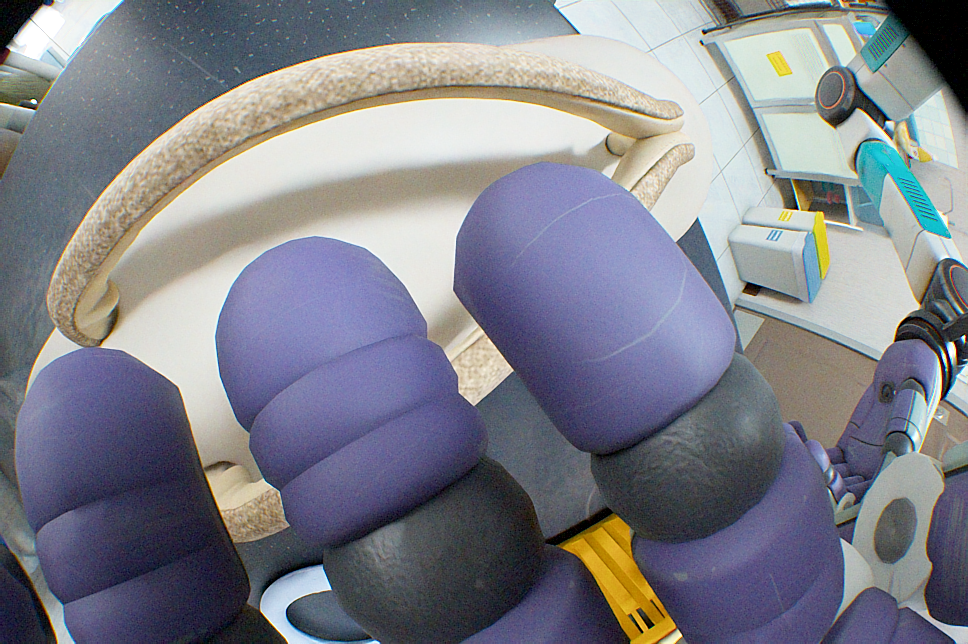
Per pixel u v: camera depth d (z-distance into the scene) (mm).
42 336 64
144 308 54
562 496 160
